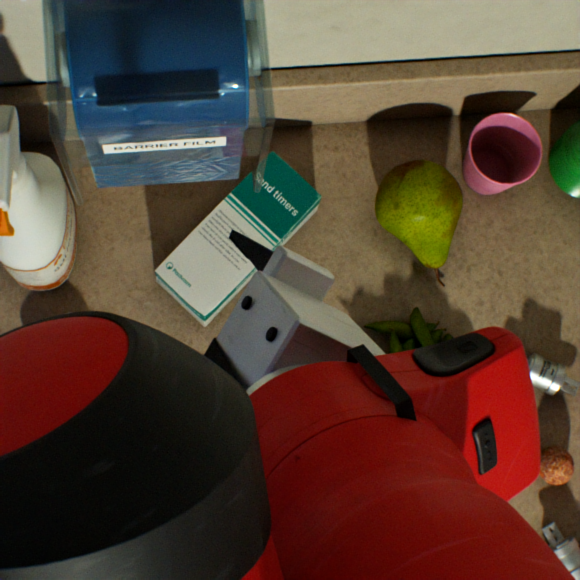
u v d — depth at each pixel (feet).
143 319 3.324
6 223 2.585
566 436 3.354
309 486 1.203
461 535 1.053
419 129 3.497
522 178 3.324
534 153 3.313
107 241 3.359
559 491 3.323
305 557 1.125
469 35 3.063
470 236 3.446
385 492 1.126
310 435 1.250
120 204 3.382
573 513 3.314
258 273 1.615
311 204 3.276
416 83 3.197
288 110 3.318
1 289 3.309
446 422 1.356
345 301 3.379
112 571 0.831
